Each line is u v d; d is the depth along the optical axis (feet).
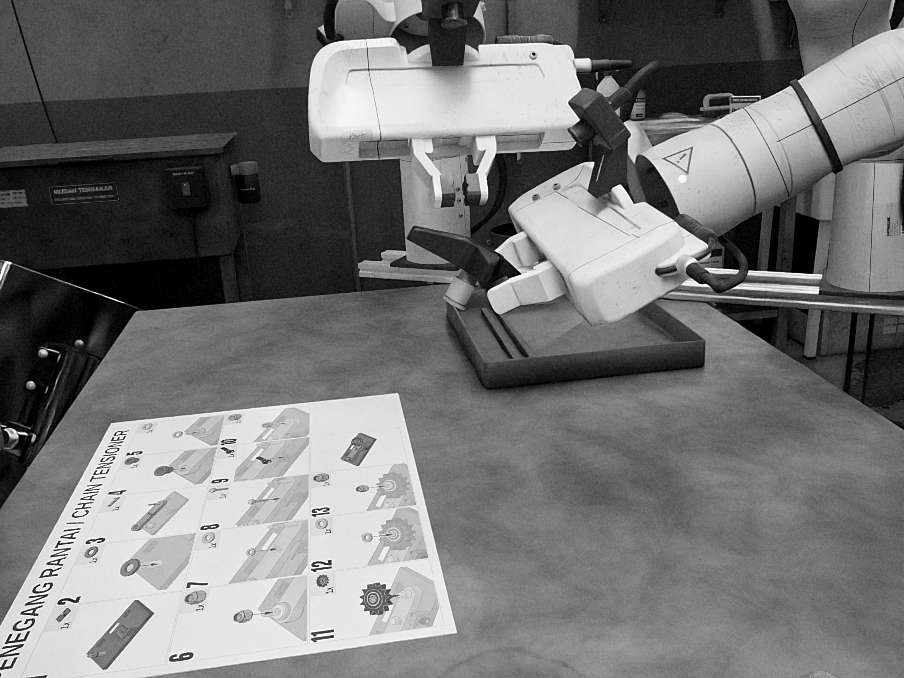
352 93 1.993
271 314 3.578
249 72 10.313
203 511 2.048
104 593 1.751
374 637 1.579
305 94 10.487
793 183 1.882
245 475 2.213
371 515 1.992
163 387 2.842
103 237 8.729
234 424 2.523
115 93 10.155
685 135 1.908
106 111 10.200
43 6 9.763
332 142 1.969
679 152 1.865
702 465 2.148
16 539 1.972
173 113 10.321
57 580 1.804
